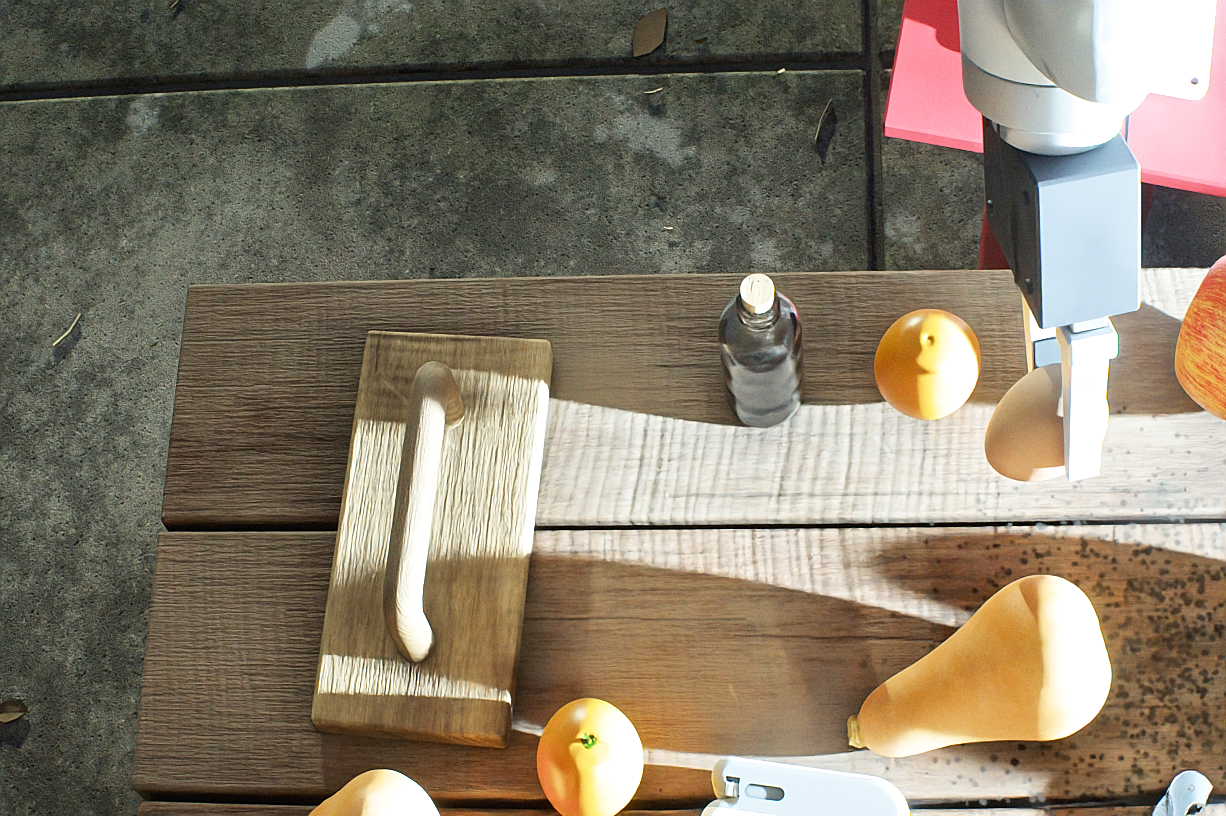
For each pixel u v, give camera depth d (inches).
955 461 40.41
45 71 87.47
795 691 38.97
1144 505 39.68
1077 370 34.64
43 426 81.01
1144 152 44.02
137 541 78.75
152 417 80.68
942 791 37.97
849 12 84.60
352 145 84.45
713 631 39.56
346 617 39.69
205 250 83.28
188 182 84.58
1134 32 29.27
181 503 41.65
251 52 86.70
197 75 86.59
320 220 83.27
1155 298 41.30
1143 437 40.21
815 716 38.75
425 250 82.28
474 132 84.11
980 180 81.12
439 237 82.44
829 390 41.22
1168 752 37.77
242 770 39.39
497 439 40.79
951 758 38.19
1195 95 44.27
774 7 85.03
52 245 84.12
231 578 40.91
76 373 81.75
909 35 45.66
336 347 42.63
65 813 74.91
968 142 44.63
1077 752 37.98
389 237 82.66
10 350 82.45
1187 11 29.37
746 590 39.81
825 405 41.11
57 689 76.78
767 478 40.65
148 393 81.09
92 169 85.31
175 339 81.88
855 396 41.12
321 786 39.13
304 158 84.45
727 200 81.83
